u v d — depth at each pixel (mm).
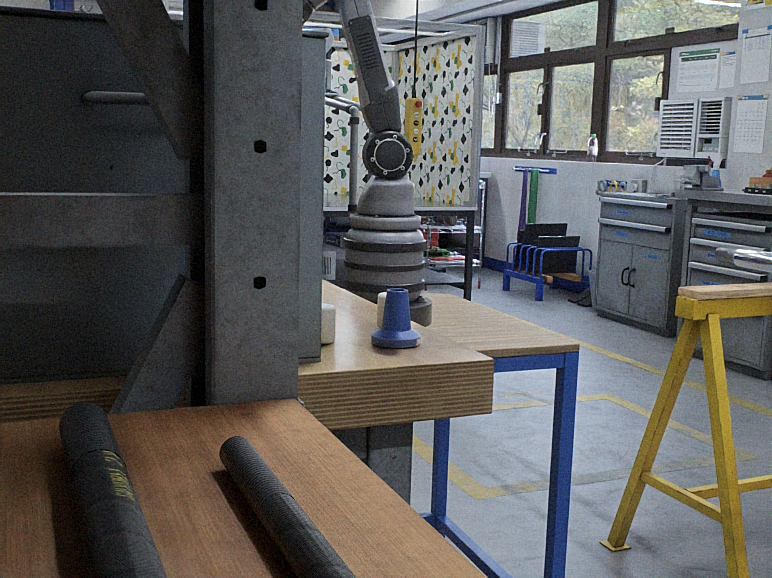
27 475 383
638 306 5367
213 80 466
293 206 494
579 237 6453
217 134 471
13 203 464
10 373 592
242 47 469
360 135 6451
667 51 5813
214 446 425
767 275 4175
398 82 6461
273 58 477
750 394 3991
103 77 586
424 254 6857
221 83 468
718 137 5371
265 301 496
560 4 6916
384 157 1733
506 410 3644
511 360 1626
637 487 2319
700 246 4575
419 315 1763
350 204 2007
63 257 594
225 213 480
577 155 6801
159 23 478
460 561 314
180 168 614
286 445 430
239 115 474
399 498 369
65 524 335
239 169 479
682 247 5099
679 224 5064
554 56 7017
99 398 588
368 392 663
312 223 657
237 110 474
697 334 2140
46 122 576
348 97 6370
